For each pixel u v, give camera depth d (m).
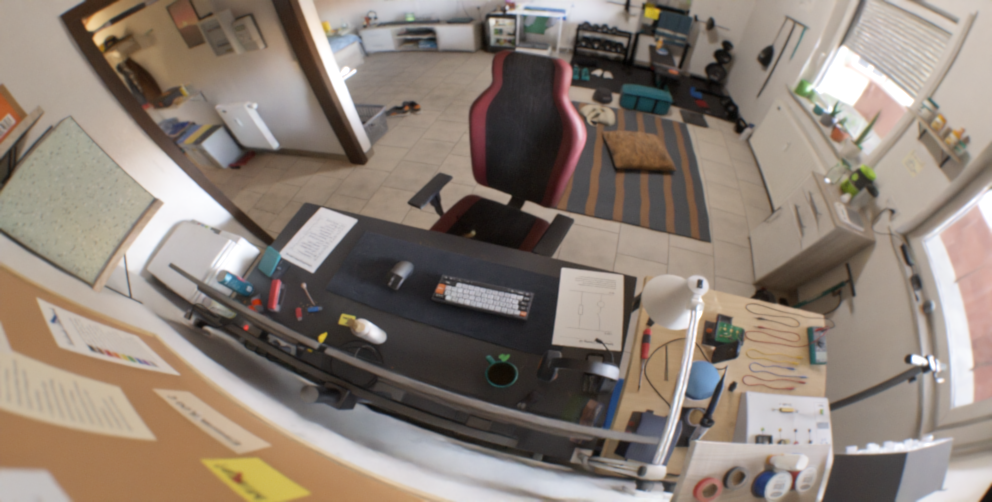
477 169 1.447
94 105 0.587
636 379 0.756
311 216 1.253
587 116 2.678
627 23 3.067
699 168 2.302
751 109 2.466
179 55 1.694
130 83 1.982
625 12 2.933
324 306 1.007
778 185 1.812
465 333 0.931
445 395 0.425
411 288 1.031
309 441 0.362
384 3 3.670
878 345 0.713
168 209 1.089
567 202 2.124
